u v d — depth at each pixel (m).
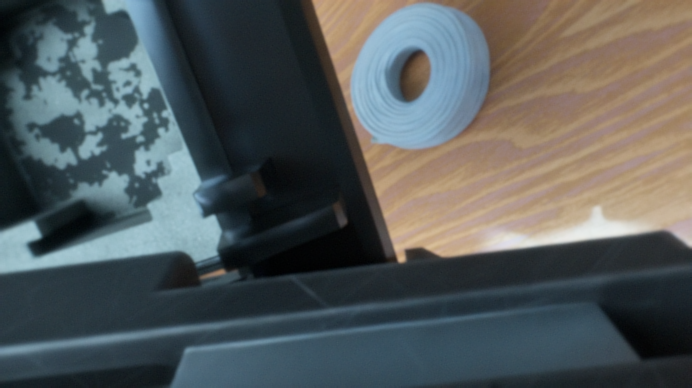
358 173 0.091
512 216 0.521
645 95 0.439
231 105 0.083
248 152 0.085
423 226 0.597
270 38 0.083
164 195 0.268
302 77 0.086
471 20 0.547
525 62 0.515
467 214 0.557
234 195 0.072
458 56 0.509
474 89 0.517
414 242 0.605
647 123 0.438
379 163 0.646
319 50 0.087
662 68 0.431
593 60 0.470
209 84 0.082
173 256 0.059
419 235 0.600
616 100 0.455
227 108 0.083
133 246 0.275
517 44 0.521
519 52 0.520
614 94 0.456
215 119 0.083
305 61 0.085
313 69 0.086
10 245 0.276
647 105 0.438
